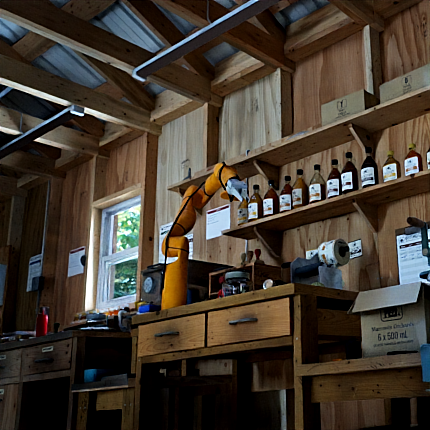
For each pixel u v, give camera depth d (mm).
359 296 2043
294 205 2758
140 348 2443
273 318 2038
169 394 3179
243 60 3527
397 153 2655
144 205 3774
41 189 4816
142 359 2451
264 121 3375
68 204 4512
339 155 2856
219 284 2781
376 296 1992
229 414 3106
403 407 2395
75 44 2908
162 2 2650
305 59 3272
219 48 3607
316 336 2039
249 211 2934
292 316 2009
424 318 1895
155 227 3800
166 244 2483
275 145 2848
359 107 2608
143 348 2431
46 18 2779
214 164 3523
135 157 4089
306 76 3242
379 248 2616
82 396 2655
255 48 3051
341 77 3087
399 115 2593
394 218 2599
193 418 3261
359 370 1777
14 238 4818
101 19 3622
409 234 2508
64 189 4592
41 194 4800
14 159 4313
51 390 3169
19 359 3107
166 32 3418
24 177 4833
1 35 3870
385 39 2958
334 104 2693
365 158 2758
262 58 3148
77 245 4322
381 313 1994
